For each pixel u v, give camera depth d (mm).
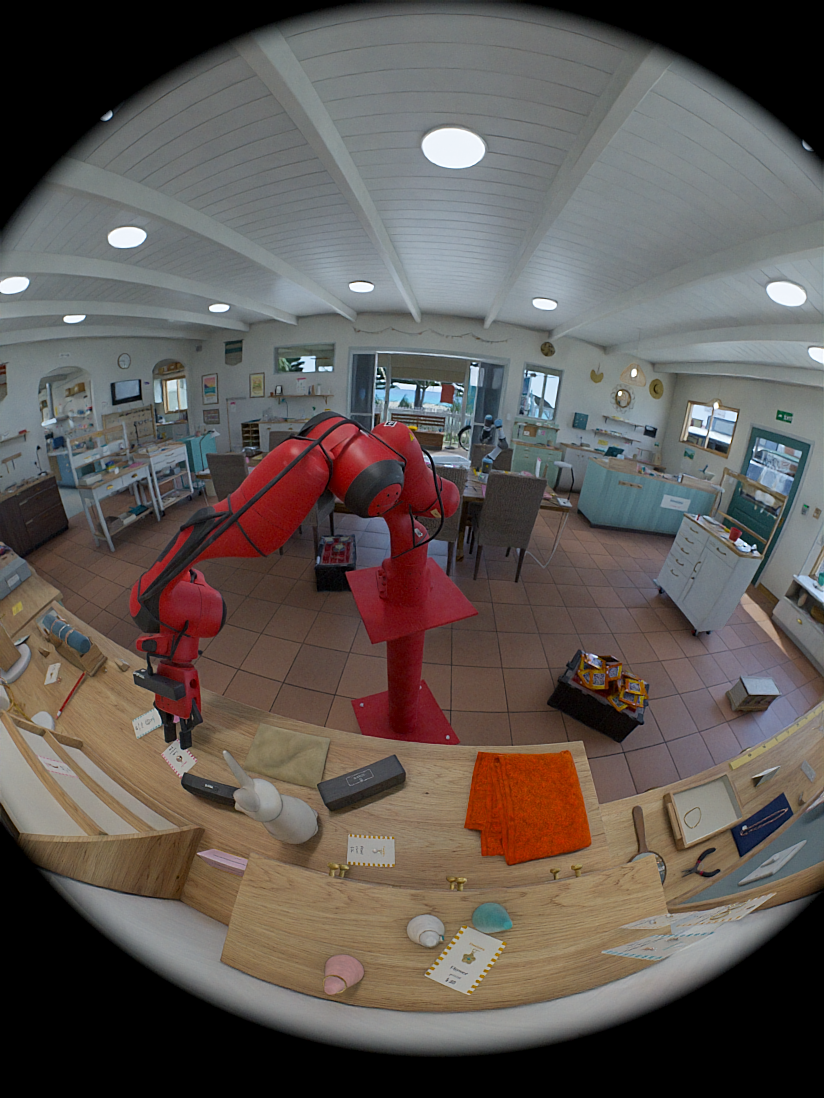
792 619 1738
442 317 4440
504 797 382
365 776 374
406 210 1364
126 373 3077
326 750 450
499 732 1328
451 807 382
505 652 1864
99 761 222
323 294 3069
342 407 5219
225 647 1551
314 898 140
